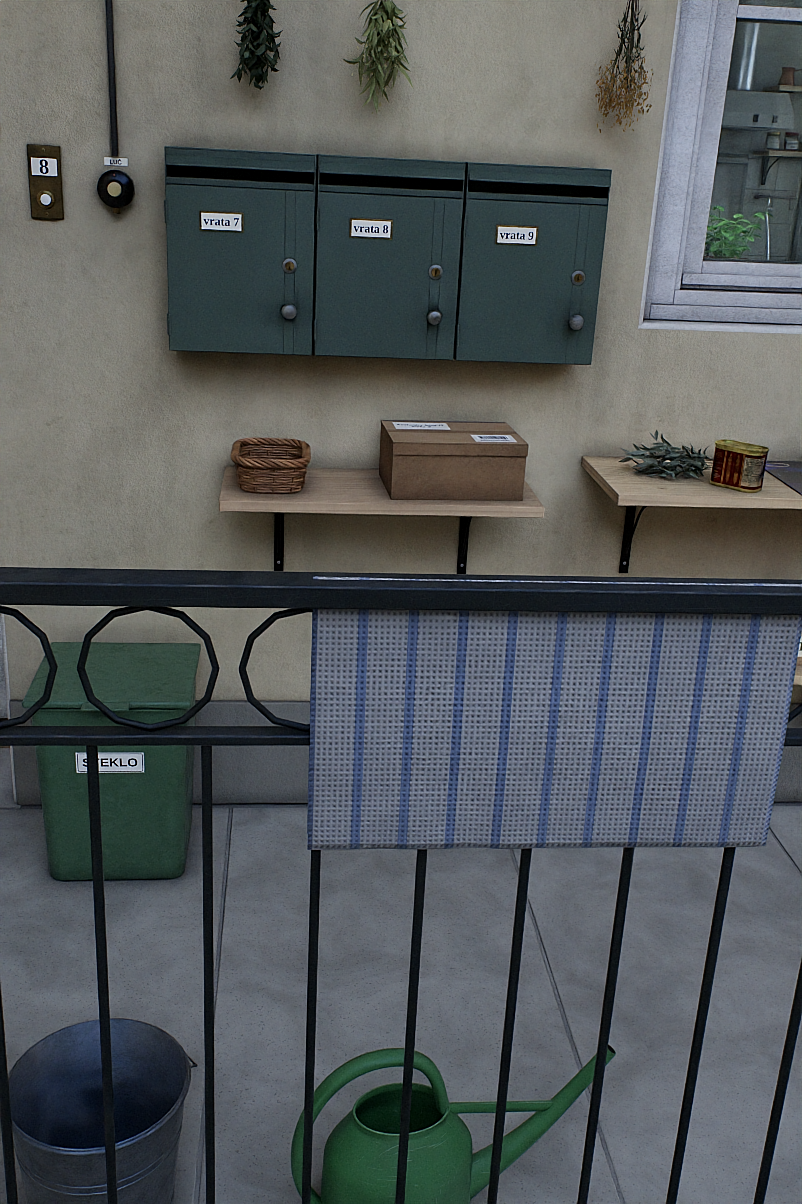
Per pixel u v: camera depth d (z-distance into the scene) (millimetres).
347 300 2229
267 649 2600
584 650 1194
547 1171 1783
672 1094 1942
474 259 2224
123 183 2205
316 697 1182
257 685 2629
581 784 1243
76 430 2391
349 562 2544
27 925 2271
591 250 2237
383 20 2117
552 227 2216
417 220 2189
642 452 2357
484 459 2259
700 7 2268
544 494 2529
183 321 2216
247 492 2260
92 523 2463
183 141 2216
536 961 2242
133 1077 1745
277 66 2185
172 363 2360
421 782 1224
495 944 2284
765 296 2478
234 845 2560
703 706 1226
